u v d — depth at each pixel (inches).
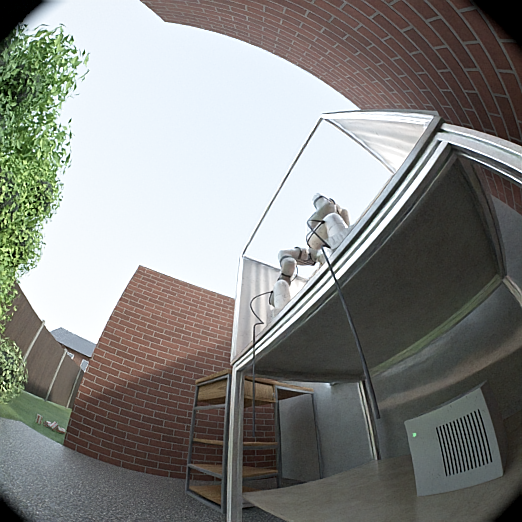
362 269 17.36
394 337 32.34
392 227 14.64
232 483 18.95
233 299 119.28
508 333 18.19
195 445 54.44
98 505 9.63
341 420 50.07
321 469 42.65
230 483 19.01
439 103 18.90
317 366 39.18
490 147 5.43
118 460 36.24
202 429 60.60
